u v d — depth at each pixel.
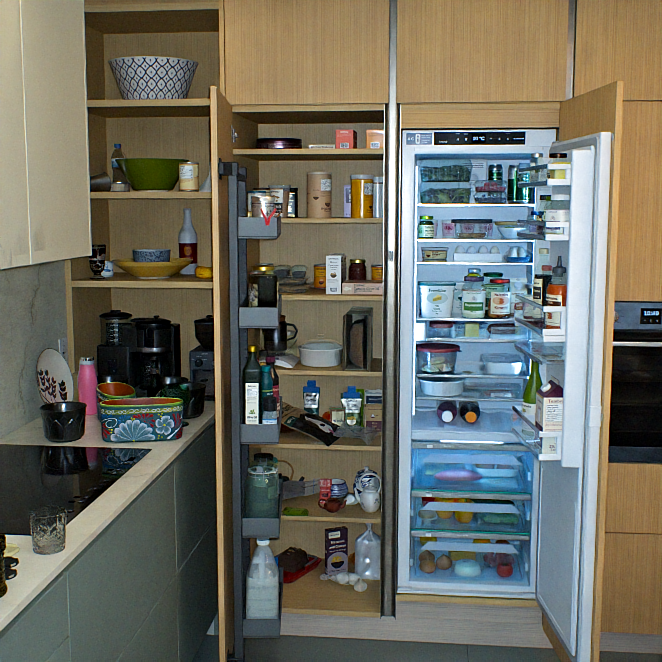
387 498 3.587
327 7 3.317
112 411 3.079
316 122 3.870
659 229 3.294
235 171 2.915
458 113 3.339
